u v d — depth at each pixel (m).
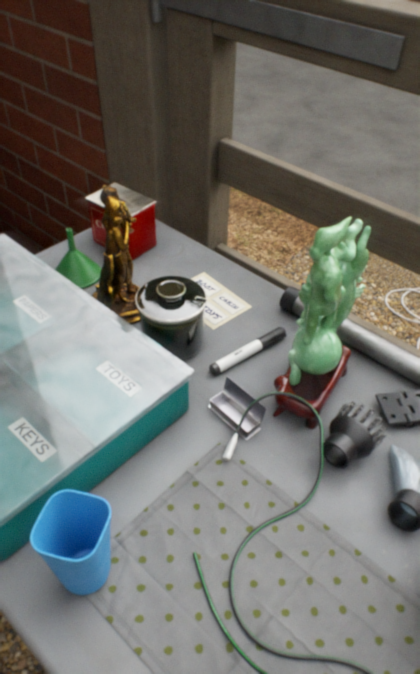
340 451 0.668
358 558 0.582
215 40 0.918
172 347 0.756
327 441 0.642
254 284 0.924
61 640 0.516
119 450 0.633
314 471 0.660
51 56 1.212
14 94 1.400
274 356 0.800
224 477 0.649
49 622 0.528
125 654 0.509
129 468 0.655
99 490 0.633
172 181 1.162
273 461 0.668
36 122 1.394
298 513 0.618
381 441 0.662
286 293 0.856
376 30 0.716
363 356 0.806
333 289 0.592
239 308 0.875
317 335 0.672
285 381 0.713
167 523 0.604
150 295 0.755
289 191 0.987
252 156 1.006
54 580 0.557
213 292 0.903
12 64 1.337
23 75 1.327
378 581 0.565
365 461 0.672
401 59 0.716
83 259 0.900
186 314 0.730
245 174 1.040
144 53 1.011
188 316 0.728
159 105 1.078
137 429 0.642
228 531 0.600
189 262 0.965
